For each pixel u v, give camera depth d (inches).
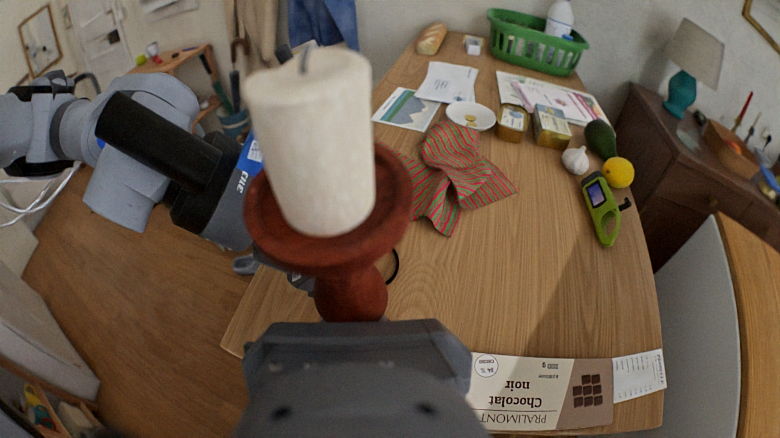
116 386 31.77
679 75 24.72
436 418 2.38
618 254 14.72
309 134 3.12
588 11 29.31
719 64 18.08
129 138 5.18
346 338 5.44
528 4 31.95
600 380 9.97
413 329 5.90
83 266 46.53
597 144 19.58
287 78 3.13
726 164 21.95
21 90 4.25
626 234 15.66
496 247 15.05
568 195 17.60
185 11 41.38
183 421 31.59
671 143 23.92
